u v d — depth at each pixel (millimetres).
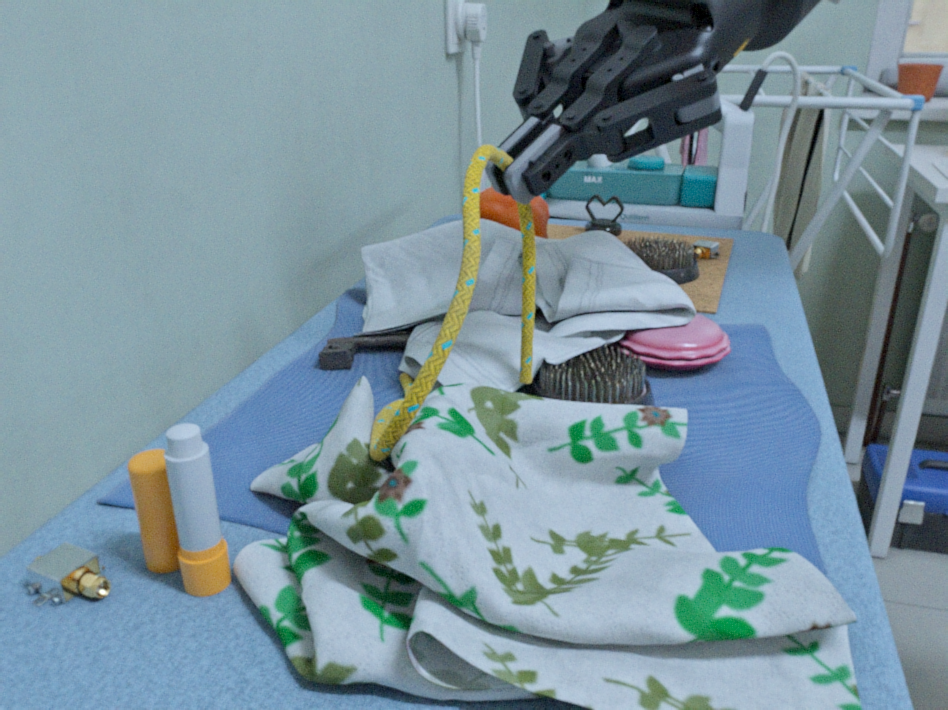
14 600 324
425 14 923
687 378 511
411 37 888
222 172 563
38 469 427
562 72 418
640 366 478
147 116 482
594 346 487
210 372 574
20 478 416
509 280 587
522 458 385
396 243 630
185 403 548
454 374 473
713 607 286
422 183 972
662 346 507
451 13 989
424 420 336
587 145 405
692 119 393
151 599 324
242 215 594
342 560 319
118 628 309
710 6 403
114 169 459
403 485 286
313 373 521
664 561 312
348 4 728
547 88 423
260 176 612
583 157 414
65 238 429
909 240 1963
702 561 305
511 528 324
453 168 1087
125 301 480
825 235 2081
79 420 453
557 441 380
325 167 717
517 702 275
